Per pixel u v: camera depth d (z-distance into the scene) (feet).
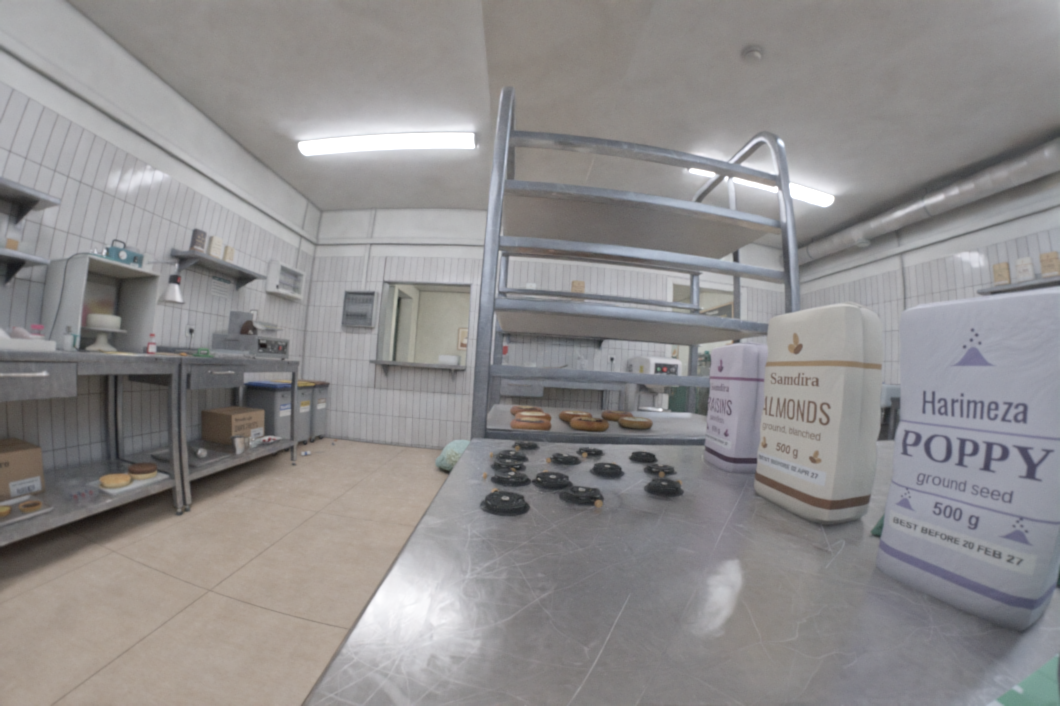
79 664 1.462
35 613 1.635
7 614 1.440
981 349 0.311
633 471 1.167
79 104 3.032
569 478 1.066
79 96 2.965
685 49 4.718
